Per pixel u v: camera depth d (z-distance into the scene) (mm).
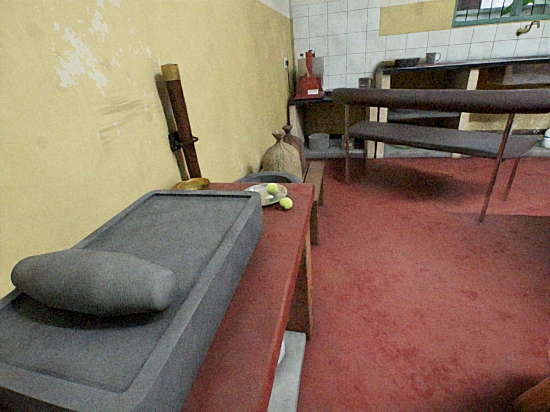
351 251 1570
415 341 1057
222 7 1312
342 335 1109
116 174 721
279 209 747
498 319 1105
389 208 1946
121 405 253
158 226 566
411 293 1264
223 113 1360
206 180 890
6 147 479
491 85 2787
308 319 1041
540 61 2149
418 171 2462
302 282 955
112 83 699
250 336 411
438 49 2735
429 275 1351
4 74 471
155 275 332
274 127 2362
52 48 550
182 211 616
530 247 1460
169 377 297
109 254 358
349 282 1361
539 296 1183
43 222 544
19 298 399
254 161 1855
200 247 488
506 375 918
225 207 614
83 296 326
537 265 1342
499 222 1682
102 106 672
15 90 489
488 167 2407
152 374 276
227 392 343
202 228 544
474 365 957
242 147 1629
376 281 1350
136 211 628
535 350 981
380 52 2858
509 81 2339
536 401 748
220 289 423
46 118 544
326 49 2954
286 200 731
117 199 727
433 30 2680
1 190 473
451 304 1190
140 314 364
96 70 652
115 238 540
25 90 505
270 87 2204
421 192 2111
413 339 1065
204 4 1144
